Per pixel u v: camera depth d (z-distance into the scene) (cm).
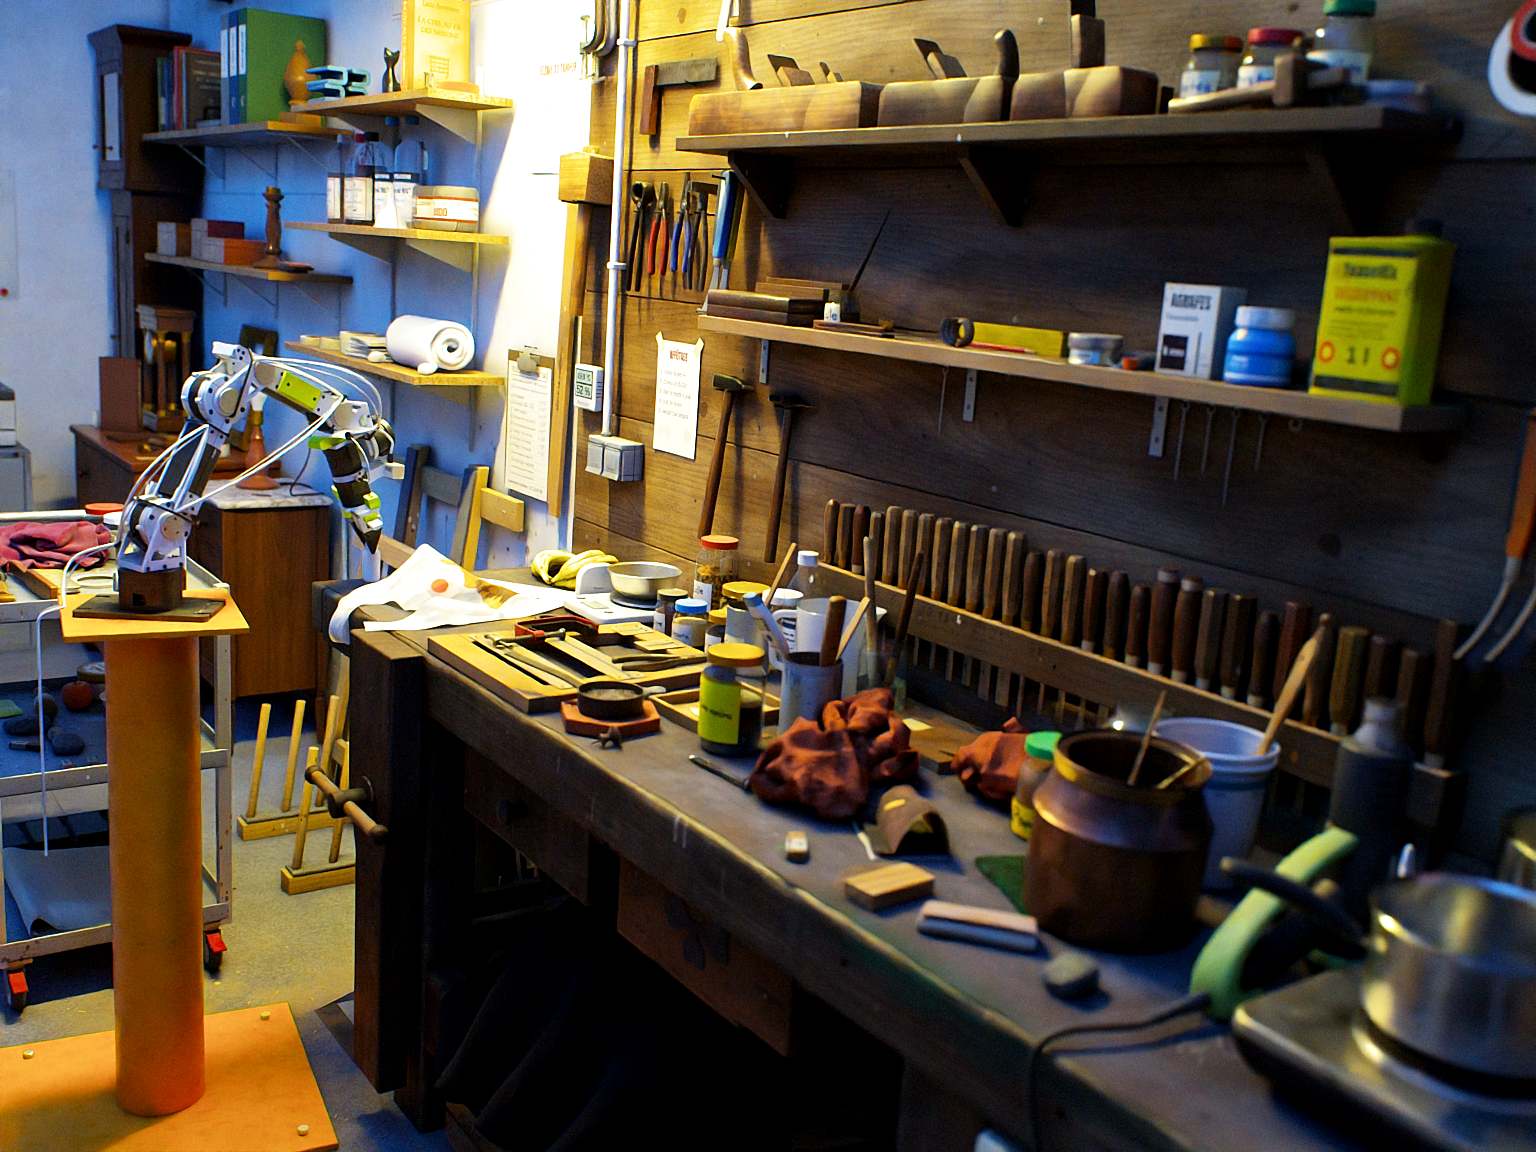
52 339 561.2
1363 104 152.3
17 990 282.8
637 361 292.5
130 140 515.9
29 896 300.6
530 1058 211.2
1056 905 148.5
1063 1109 126.7
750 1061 205.3
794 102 224.1
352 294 423.0
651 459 290.6
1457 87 153.9
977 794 188.9
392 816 238.3
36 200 548.2
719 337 268.4
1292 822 176.2
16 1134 248.1
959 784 192.1
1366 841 139.4
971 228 213.6
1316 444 170.2
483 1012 224.9
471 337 342.4
